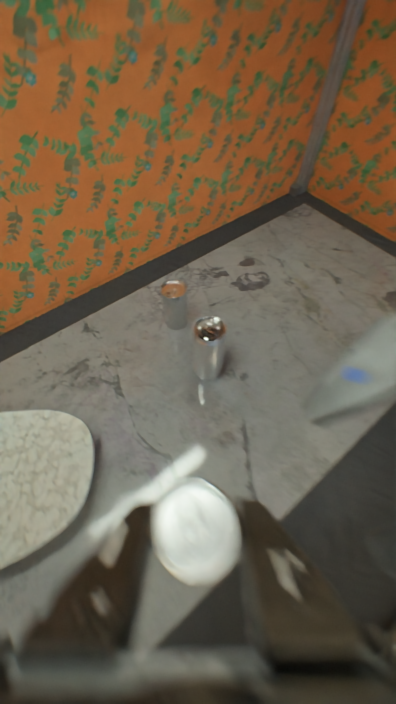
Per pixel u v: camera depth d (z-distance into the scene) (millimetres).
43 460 472
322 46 656
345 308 690
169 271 759
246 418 545
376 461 506
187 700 78
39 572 419
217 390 575
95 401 562
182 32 473
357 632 101
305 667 98
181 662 103
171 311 592
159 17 441
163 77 501
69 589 126
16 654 98
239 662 103
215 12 482
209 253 793
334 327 660
